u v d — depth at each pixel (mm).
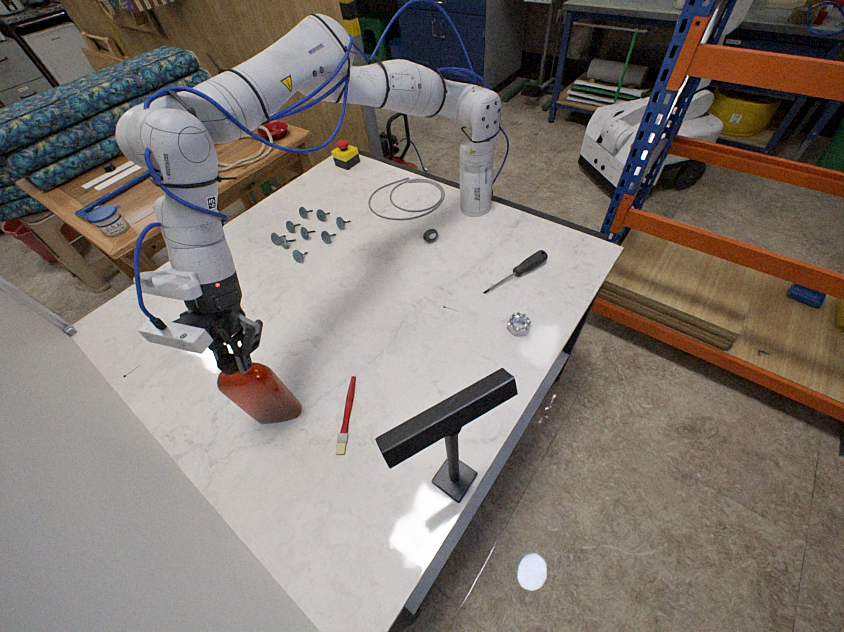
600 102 2622
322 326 870
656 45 2700
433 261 976
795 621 1014
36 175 1214
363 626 526
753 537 1143
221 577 440
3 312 661
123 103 1336
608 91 2561
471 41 2803
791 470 1250
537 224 1035
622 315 1484
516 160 2573
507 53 3075
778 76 766
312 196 1207
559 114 2943
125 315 941
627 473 1287
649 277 1439
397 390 752
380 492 635
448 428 395
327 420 724
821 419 1345
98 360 858
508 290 894
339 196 1195
